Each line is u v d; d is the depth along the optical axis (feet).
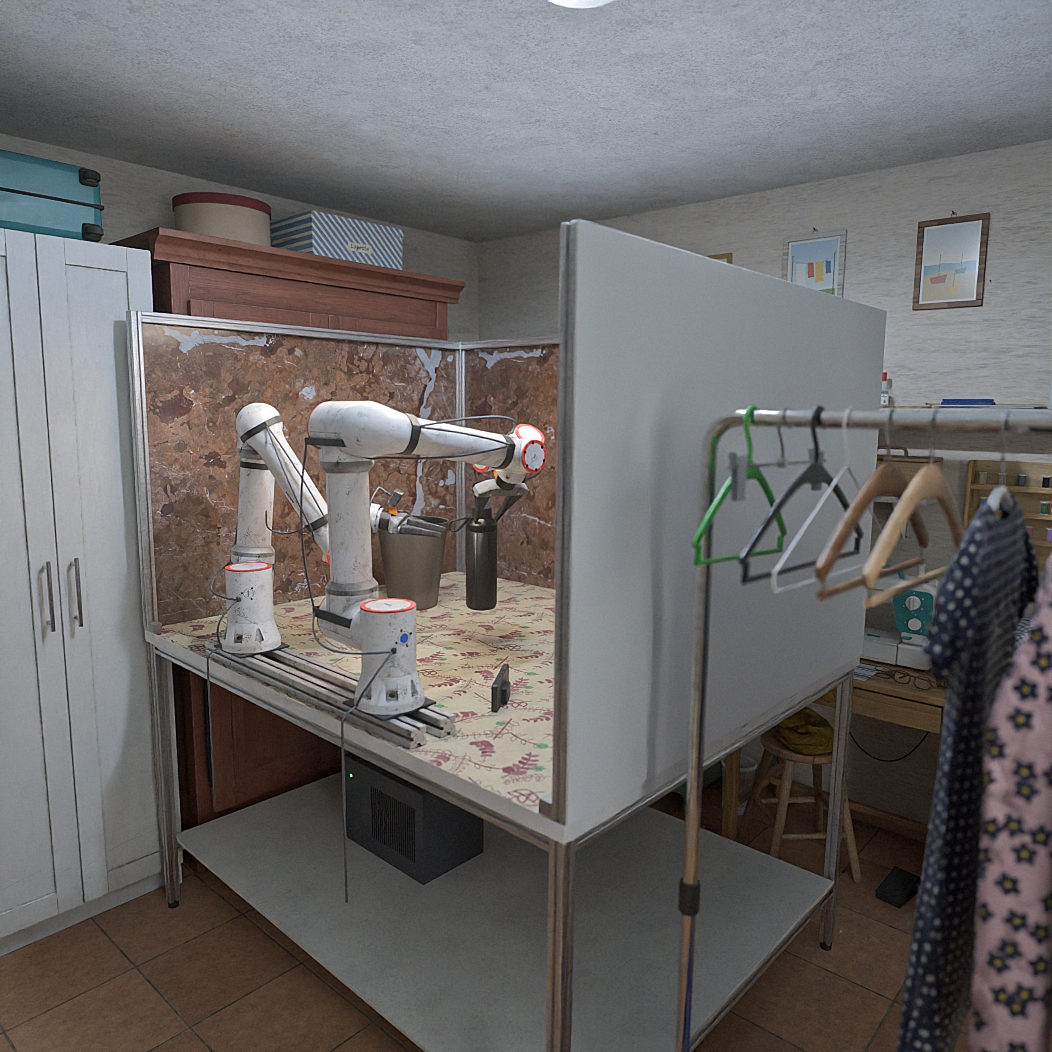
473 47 6.272
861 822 10.110
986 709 3.225
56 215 7.197
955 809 3.077
